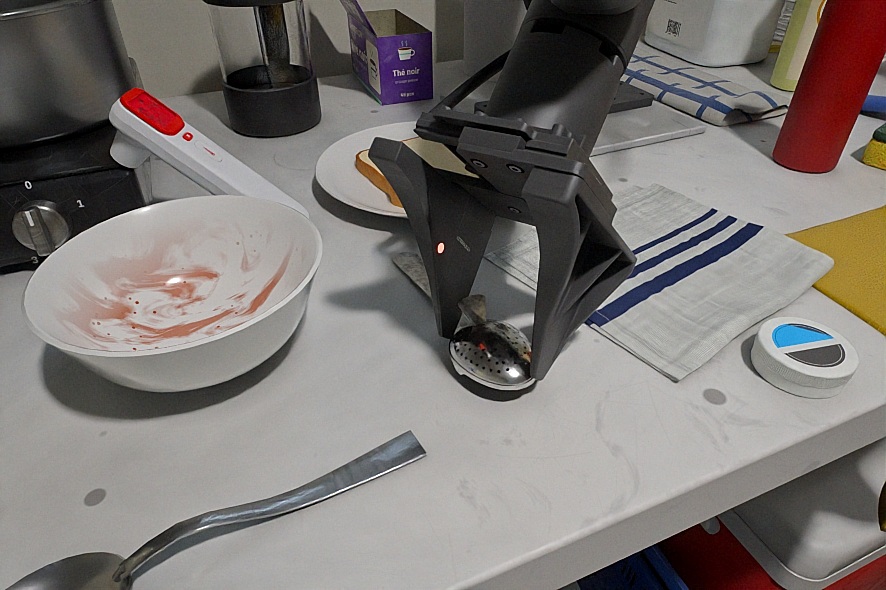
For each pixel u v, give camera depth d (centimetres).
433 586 23.4
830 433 30.3
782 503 70.8
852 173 53.2
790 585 70.2
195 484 27.3
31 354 34.6
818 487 72.5
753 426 29.8
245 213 36.8
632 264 29.5
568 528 25.3
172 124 39.9
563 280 25.7
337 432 29.7
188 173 40.1
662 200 48.4
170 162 39.7
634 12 26.9
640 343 34.6
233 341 26.8
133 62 64.0
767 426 29.7
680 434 29.4
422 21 84.6
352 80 77.1
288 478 27.5
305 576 23.7
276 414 30.7
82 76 43.4
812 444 30.2
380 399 31.5
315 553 24.5
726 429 29.6
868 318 36.1
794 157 53.1
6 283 40.5
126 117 37.9
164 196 50.8
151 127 38.5
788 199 49.3
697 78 72.3
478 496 26.6
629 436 29.3
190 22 73.2
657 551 83.6
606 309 37.1
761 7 76.1
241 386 32.4
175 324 35.5
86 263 33.1
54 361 34.1
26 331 36.3
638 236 43.9
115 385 32.5
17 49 39.5
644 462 28.0
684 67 76.2
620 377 32.6
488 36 73.0
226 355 27.4
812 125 51.0
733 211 47.7
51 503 26.6
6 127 41.4
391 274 41.0
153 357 25.4
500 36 72.5
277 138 61.2
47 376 33.1
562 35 26.3
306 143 60.1
